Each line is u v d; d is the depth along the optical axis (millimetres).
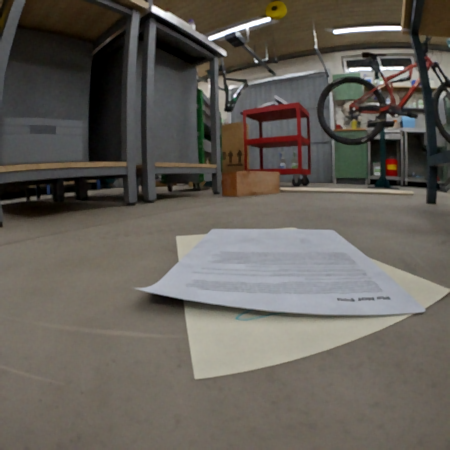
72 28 779
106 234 407
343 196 1120
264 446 61
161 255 288
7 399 62
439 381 67
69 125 682
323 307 153
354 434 59
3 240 357
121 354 113
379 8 2163
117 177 1541
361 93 3358
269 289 189
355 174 3453
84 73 925
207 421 74
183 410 80
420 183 3294
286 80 4289
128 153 857
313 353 110
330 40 3419
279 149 4667
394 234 343
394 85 3059
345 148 3478
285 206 745
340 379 89
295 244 315
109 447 57
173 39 1060
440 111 2610
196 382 96
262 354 114
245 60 4542
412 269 200
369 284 180
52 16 638
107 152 1182
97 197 1601
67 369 94
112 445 58
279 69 4356
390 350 101
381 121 1913
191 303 171
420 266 204
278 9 2446
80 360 103
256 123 4831
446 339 93
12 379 75
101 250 309
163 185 3630
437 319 114
